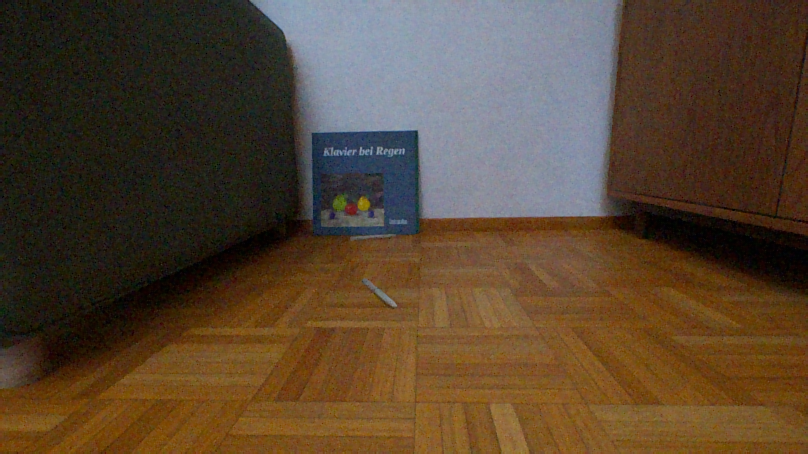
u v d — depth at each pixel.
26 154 0.356
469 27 1.075
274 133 0.945
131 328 0.527
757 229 0.643
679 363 0.412
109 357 0.449
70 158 0.399
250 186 0.819
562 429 0.316
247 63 0.814
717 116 0.677
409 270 0.773
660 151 0.841
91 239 0.425
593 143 1.123
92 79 0.427
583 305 0.575
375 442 0.306
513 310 0.562
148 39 0.519
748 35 0.611
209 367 0.423
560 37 1.070
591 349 0.445
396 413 0.340
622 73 0.997
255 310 0.582
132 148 0.485
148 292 0.673
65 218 0.395
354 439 0.310
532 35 1.072
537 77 1.093
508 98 1.108
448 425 0.324
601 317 0.532
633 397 0.356
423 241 1.039
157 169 0.531
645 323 0.510
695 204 0.735
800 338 0.461
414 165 1.128
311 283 0.704
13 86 0.345
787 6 0.545
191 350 0.462
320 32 1.095
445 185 1.166
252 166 0.829
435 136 1.139
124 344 0.481
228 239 0.730
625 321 0.517
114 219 0.457
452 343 0.466
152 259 0.525
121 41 0.472
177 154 0.576
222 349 0.463
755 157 0.601
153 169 0.523
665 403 0.346
